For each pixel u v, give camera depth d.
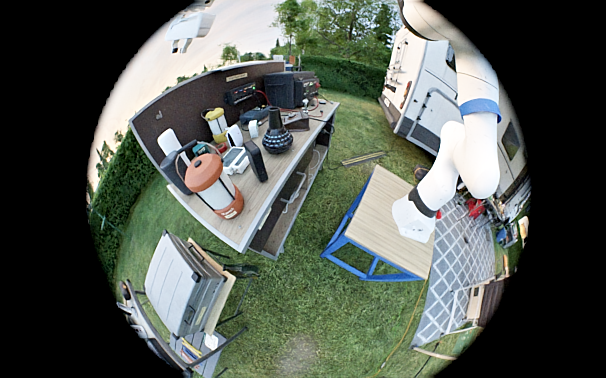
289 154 0.415
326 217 1.081
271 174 0.361
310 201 1.168
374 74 2.881
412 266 0.294
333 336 0.514
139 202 0.873
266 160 0.394
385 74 2.651
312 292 0.737
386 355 0.293
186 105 0.260
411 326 0.438
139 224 0.704
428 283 0.662
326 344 0.468
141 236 0.634
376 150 1.739
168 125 0.226
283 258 0.875
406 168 1.558
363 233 0.369
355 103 3.254
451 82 0.399
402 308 0.586
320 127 0.538
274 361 0.328
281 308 0.649
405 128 1.250
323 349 0.439
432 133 1.061
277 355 0.373
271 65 0.548
